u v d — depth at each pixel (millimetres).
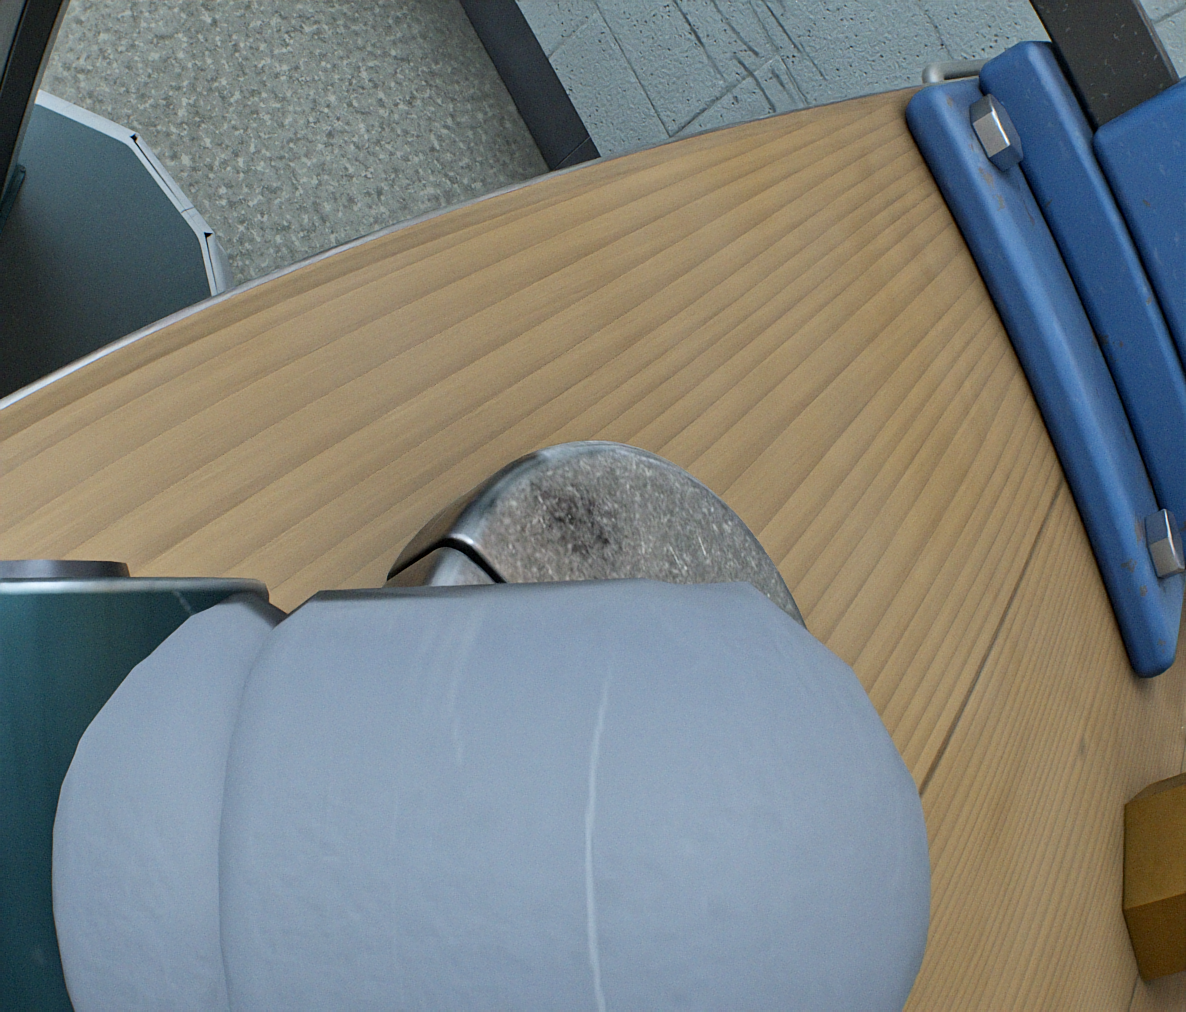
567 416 123
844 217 194
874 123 223
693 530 109
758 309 160
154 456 85
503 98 1537
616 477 103
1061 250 255
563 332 127
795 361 163
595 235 137
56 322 692
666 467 108
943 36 1113
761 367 156
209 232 821
